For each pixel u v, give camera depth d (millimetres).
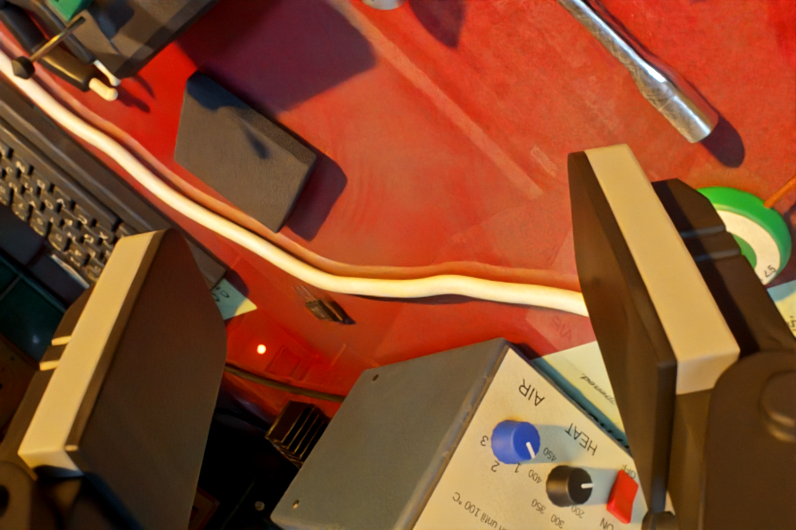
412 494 304
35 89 402
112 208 458
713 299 57
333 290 393
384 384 420
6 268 821
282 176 330
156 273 81
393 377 417
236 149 332
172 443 77
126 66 269
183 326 86
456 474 311
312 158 316
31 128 435
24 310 821
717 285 64
